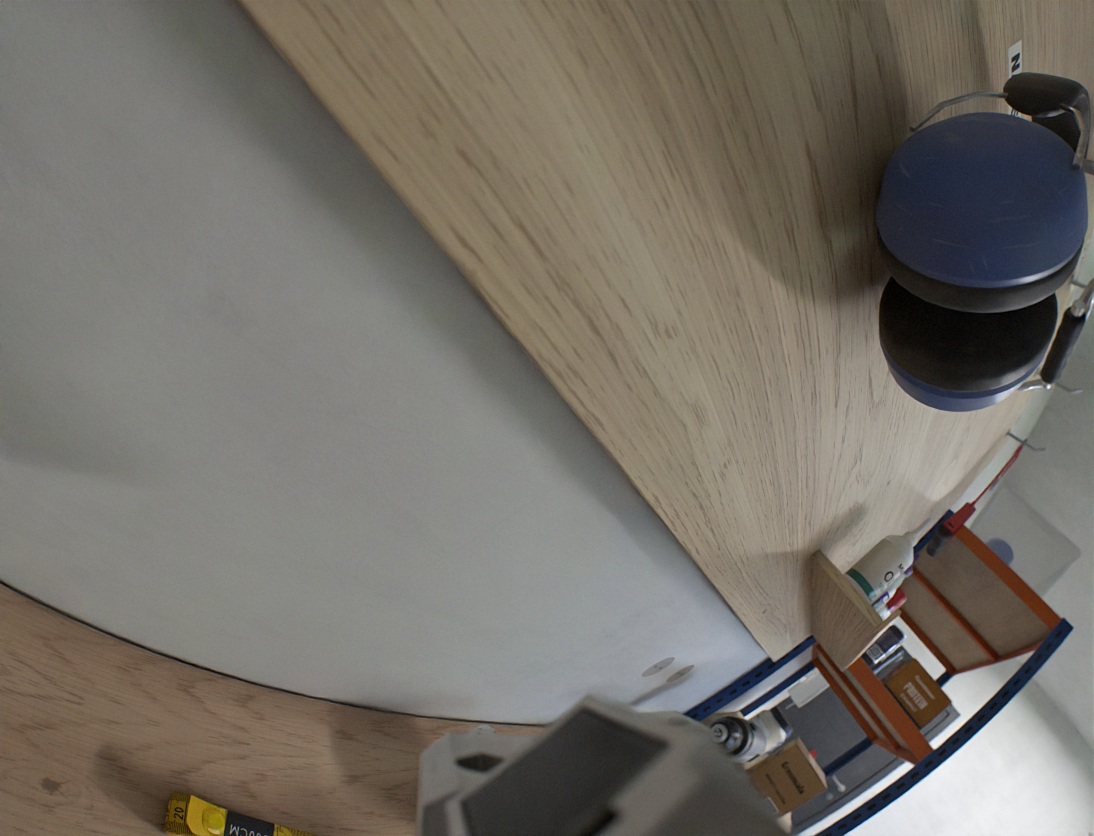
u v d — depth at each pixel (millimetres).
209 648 206
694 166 121
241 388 138
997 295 100
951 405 148
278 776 197
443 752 75
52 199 76
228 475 154
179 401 129
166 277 107
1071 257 84
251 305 124
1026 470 1371
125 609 165
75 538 134
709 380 178
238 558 178
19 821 59
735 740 451
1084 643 1247
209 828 125
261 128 97
